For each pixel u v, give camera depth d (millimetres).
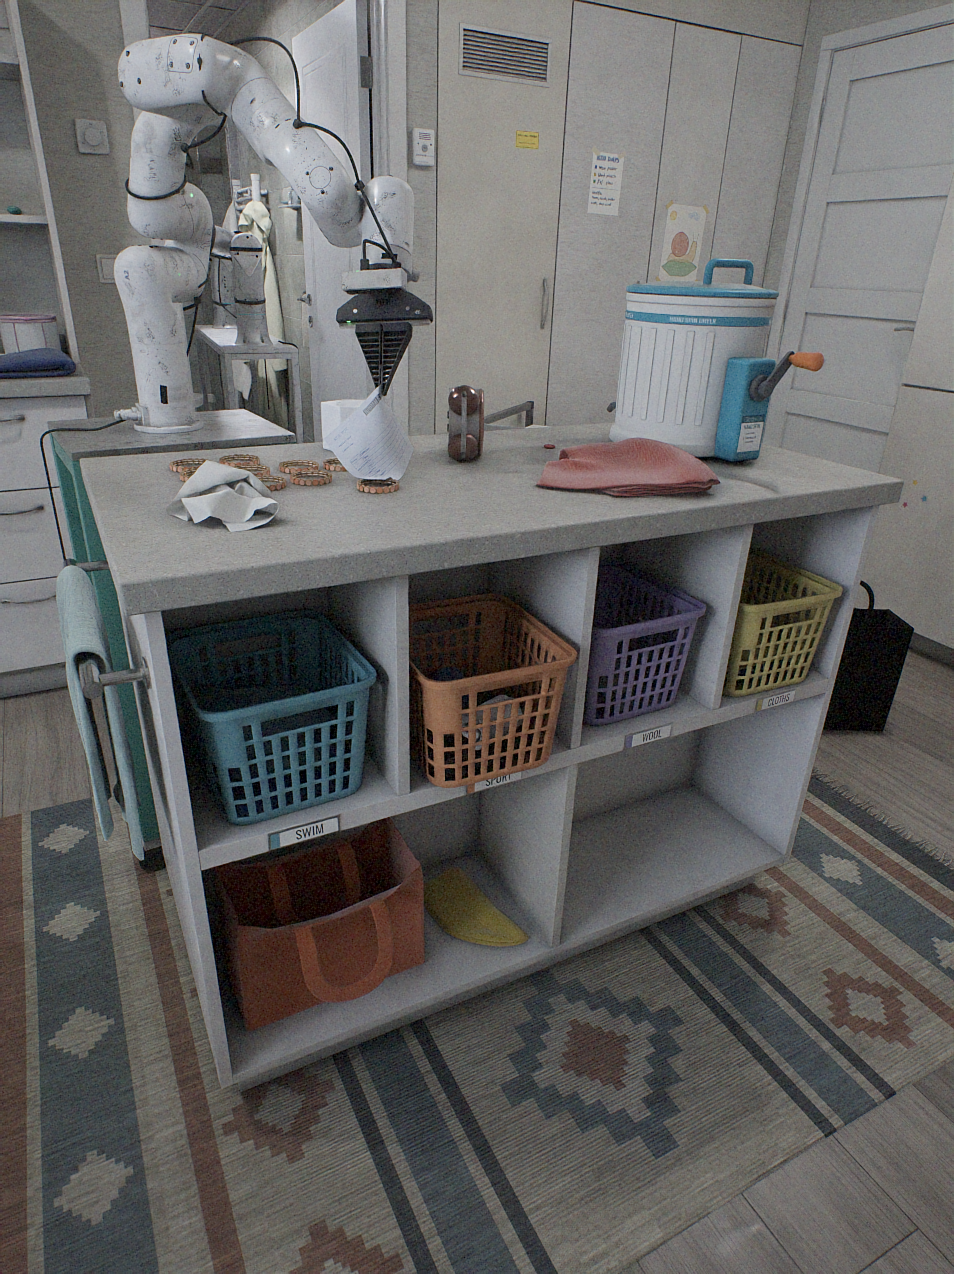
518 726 1205
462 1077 1317
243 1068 1200
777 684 1438
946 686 2649
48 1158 1180
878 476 1349
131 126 2433
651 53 3084
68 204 2438
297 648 1247
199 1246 1081
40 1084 1284
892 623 2329
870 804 2043
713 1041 1394
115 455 1366
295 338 4329
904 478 2766
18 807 1926
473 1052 1360
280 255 4307
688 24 3129
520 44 2863
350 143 2927
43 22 2249
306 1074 1314
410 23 2668
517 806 1449
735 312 1317
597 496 1174
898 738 2340
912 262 3155
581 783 1721
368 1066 1330
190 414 1521
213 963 1087
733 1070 1344
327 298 3432
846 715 2352
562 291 3309
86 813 1906
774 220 3656
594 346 3483
